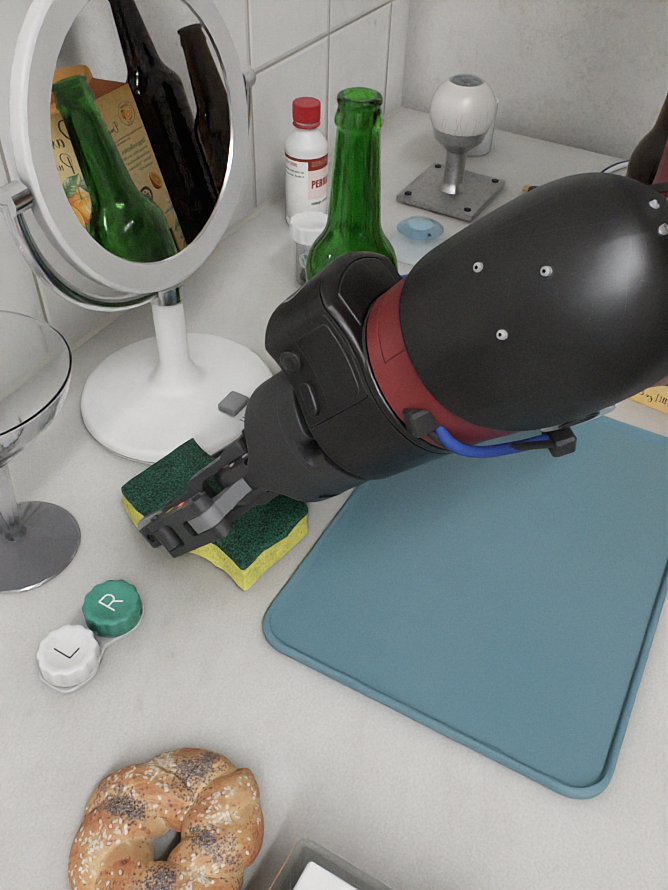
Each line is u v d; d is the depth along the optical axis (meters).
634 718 0.447
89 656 0.448
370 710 0.447
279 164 0.867
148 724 0.438
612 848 0.397
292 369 0.385
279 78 0.808
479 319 0.308
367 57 0.953
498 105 1.037
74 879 0.365
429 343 0.325
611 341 0.290
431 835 0.399
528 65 0.989
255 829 0.381
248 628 0.484
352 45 0.912
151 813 0.380
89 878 0.362
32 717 0.440
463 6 0.986
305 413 0.390
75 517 0.544
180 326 0.577
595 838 0.400
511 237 0.302
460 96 0.802
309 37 0.829
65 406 0.626
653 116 0.953
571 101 0.989
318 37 0.844
